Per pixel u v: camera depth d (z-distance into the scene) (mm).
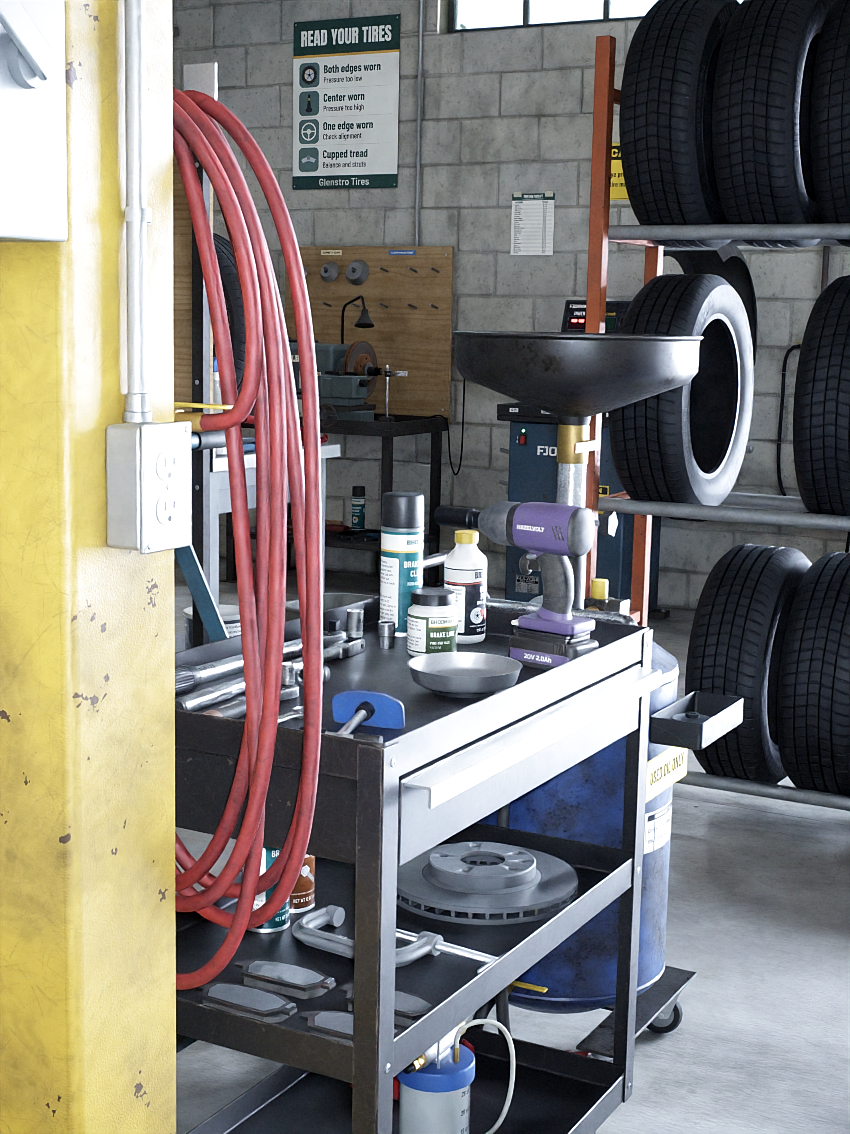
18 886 1485
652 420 4022
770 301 7011
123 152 1418
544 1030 3005
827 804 4060
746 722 4015
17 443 1417
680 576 7370
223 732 1802
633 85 3937
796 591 4261
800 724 3942
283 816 1814
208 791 1861
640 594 4625
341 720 1945
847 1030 3032
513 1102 2451
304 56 7957
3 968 1508
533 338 2556
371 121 7825
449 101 7620
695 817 4306
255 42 8090
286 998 1986
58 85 1332
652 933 2784
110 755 1481
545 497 6906
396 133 7768
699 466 4535
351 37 7819
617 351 2547
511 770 1989
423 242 7781
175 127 1508
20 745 1462
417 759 1773
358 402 7434
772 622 4027
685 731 2619
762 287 7019
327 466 8204
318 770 1611
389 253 7819
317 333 8073
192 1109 2682
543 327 7537
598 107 4081
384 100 7777
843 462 3830
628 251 7293
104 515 1442
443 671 2182
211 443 2789
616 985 2480
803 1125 2671
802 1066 2882
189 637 5085
